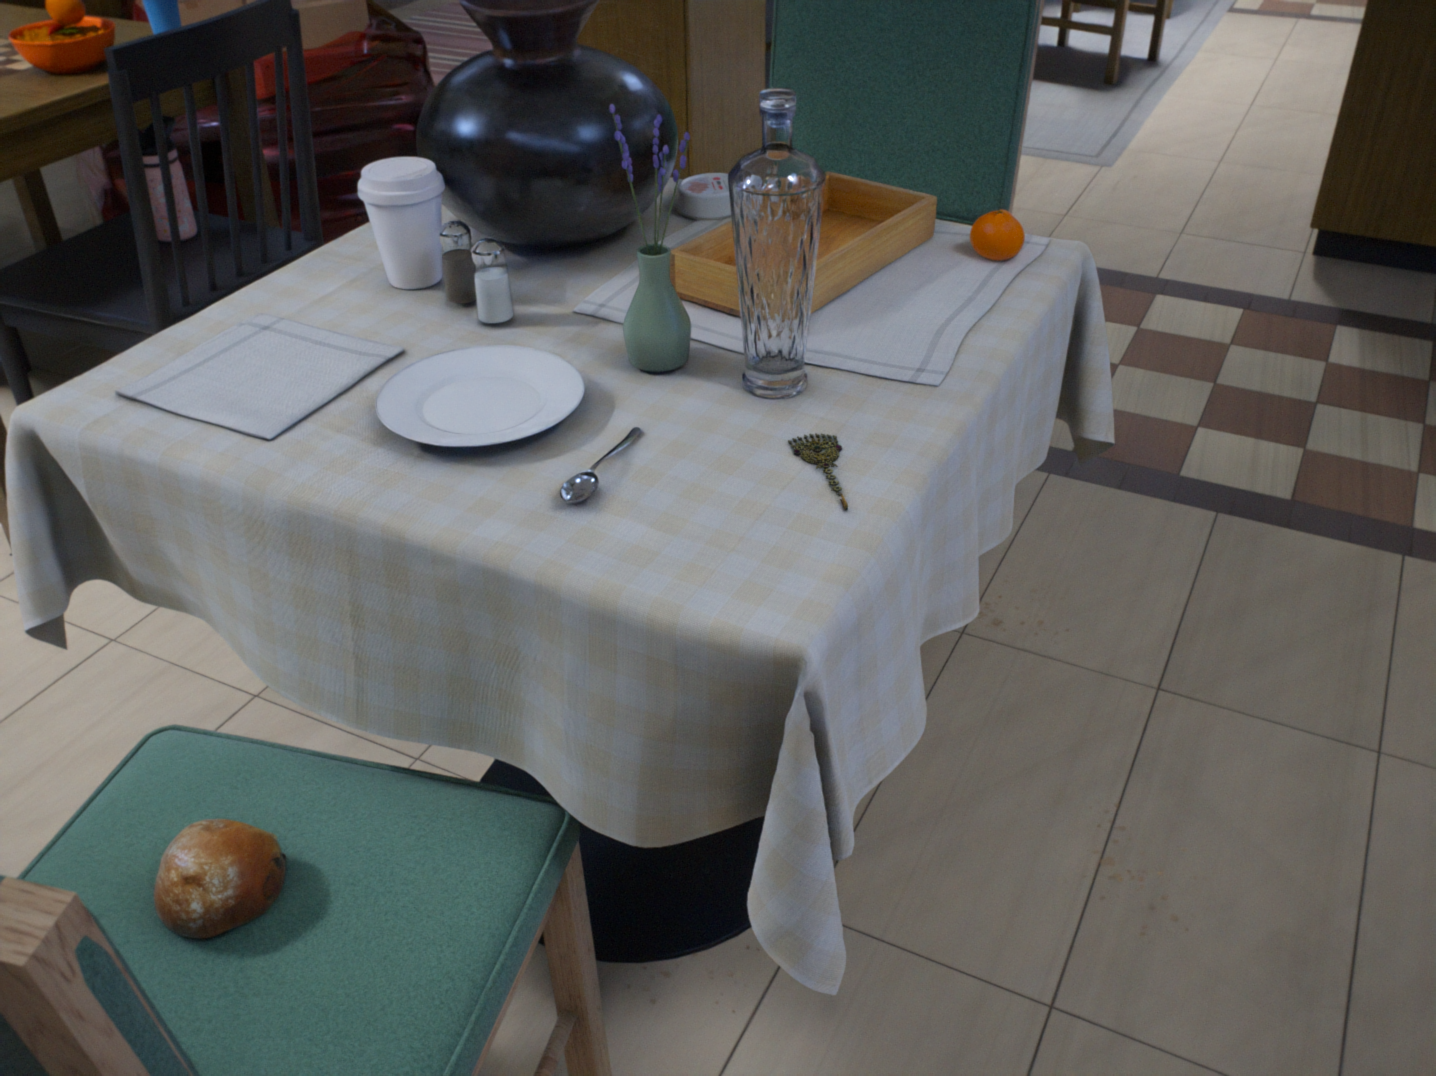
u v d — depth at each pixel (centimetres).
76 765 188.7
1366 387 274.4
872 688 103.6
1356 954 158.0
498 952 103.7
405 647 110.5
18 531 123.8
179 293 215.1
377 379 125.7
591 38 314.4
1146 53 489.1
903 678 108.0
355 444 115.6
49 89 214.4
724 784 103.7
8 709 199.0
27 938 51.7
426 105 144.6
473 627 106.2
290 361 128.5
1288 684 198.3
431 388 121.9
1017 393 130.7
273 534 111.2
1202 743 188.2
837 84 204.5
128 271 223.0
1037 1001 153.6
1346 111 305.3
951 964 157.9
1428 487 242.4
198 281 219.0
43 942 51.7
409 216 136.9
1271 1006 152.3
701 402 120.7
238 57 199.7
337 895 107.7
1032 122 423.6
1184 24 523.2
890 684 106.0
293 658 116.3
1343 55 483.8
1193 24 522.9
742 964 158.4
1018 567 224.2
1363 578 219.8
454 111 139.4
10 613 218.8
